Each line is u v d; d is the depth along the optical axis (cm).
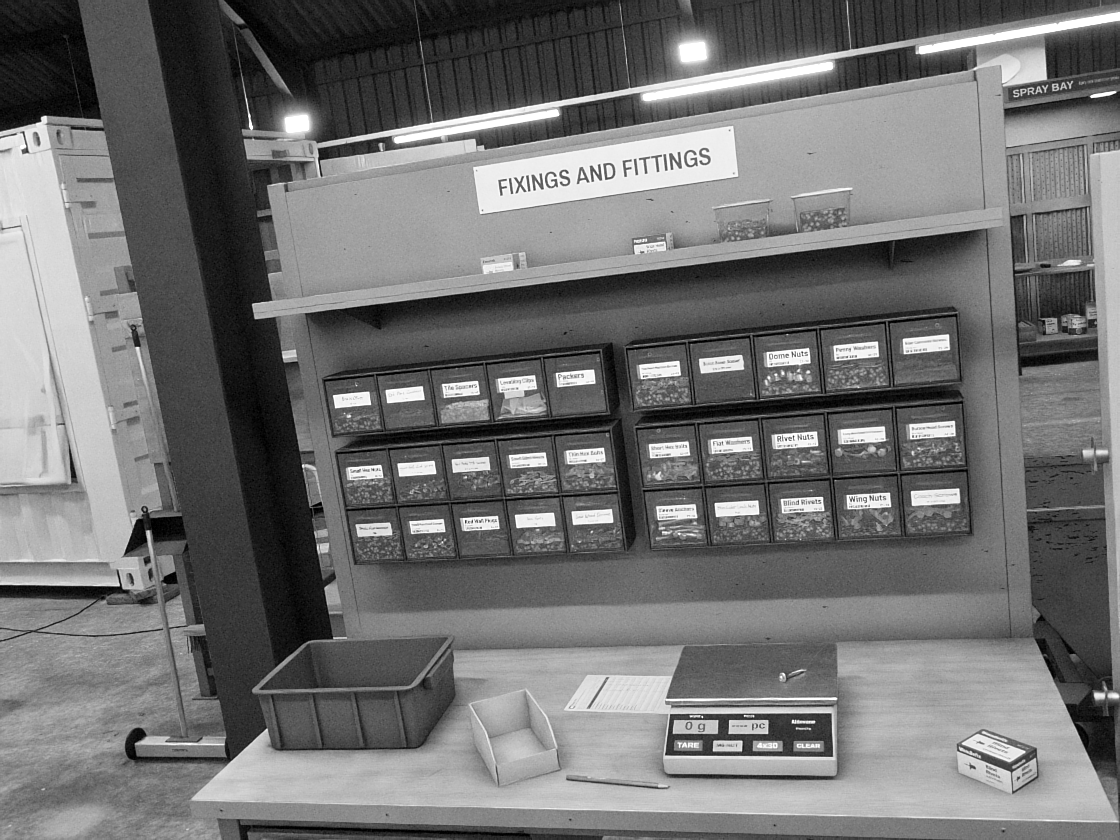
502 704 179.4
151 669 490.3
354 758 179.8
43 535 619.1
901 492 182.7
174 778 377.5
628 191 193.6
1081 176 988.5
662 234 183.6
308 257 213.4
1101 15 880.2
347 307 191.5
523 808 156.6
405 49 1198.9
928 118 178.2
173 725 423.7
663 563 206.8
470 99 1187.7
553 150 195.9
